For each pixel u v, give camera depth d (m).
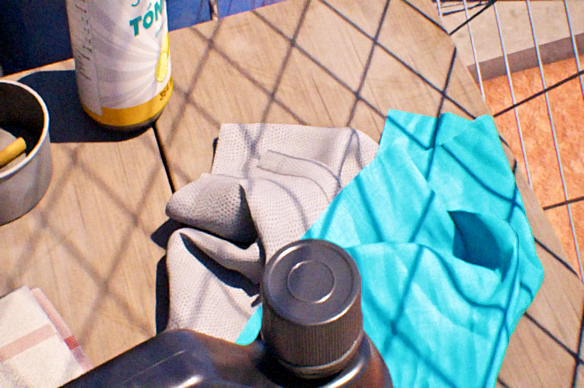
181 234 0.894
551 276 0.890
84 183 0.959
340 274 0.562
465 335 0.830
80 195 0.952
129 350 0.543
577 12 2.312
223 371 0.543
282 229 0.873
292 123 0.988
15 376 0.838
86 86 0.968
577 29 2.284
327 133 0.964
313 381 0.565
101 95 0.964
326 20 1.058
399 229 0.895
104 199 0.948
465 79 1.010
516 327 0.865
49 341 0.855
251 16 1.065
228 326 0.859
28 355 0.848
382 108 0.994
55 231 0.931
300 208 0.883
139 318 0.881
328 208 0.890
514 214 0.912
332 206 0.892
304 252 0.570
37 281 0.904
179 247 0.893
